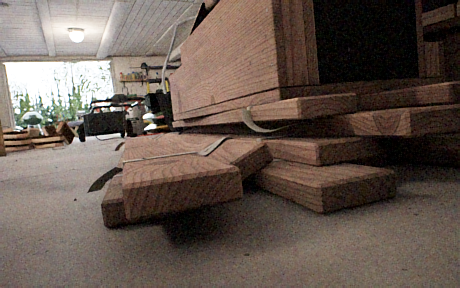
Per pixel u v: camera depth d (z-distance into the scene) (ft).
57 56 22.408
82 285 0.428
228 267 0.436
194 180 0.511
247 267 0.431
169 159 0.768
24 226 0.761
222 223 0.625
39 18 15.134
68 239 0.629
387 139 1.142
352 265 0.406
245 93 1.251
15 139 7.001
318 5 1.057
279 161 0.947
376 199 0.646
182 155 0.832
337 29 1.091
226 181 0.529
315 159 0.780
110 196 0.697
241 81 1.272
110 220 0.660
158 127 9.727
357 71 1.132
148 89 17.506
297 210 0.657
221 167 0.547
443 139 1.044
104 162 2.191
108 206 0.658
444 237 0.457
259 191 0.859
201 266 0.448
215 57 1.514
